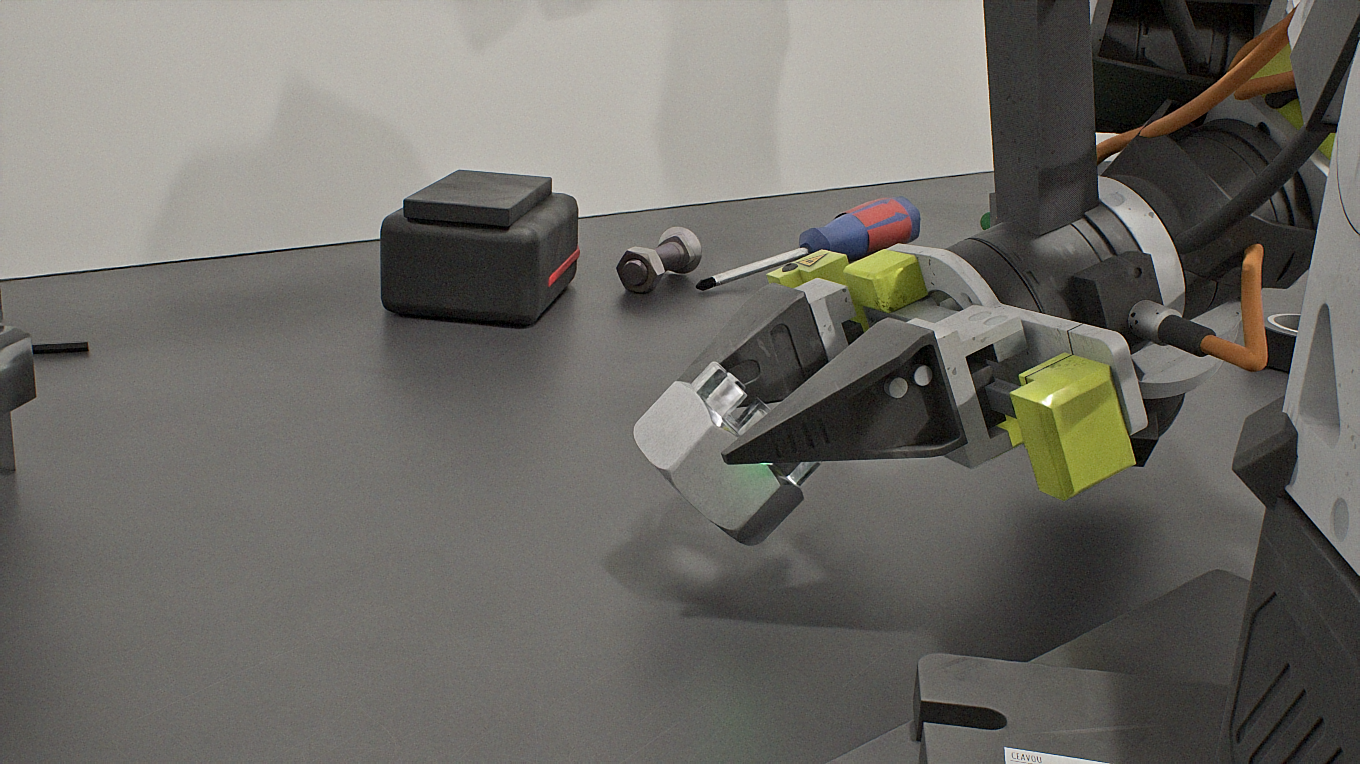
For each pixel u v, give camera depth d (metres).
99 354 0.589
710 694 0.356
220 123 0.741
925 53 1.112
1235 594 0.346
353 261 0.771
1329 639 0.202
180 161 0.732
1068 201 0.420
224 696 0.342
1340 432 0.207
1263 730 0.227
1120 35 0.470
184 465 0.479
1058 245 0.418
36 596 0.385
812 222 0.954
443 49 0.818
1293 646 0.217
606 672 0.363
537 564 0.422
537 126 0.878
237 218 0.761
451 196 0.662
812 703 0.355
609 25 0.895
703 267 0.807
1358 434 0.201
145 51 0.705
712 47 0.959
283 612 0.384
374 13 0.783
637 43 0.914
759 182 1.026
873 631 0.393
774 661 0.374
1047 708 0.271
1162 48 0.469
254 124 0.754
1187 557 0.455
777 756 0.331
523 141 0.874
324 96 0.776
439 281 0.659
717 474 0.393
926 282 0.434
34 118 0.679
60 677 0.346
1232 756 0.240
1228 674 0.307
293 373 0.580
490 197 0.665
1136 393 0.359
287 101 0.763
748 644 0.382
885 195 1.072
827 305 0.446
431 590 0.401
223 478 0.471
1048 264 0.415
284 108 0.762
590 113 0.904
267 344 0.616
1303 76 0.240
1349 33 0.221
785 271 0.488
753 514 0.395
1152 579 0.438
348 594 0.396
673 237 0.773
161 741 0.323
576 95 0.892
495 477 0.485
